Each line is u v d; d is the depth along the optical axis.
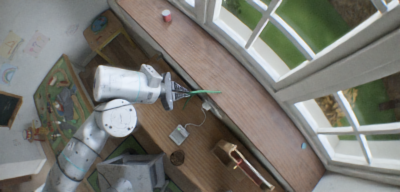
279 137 0.607
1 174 0.609
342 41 0.225
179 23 0.695
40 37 0.866
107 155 1.539
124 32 1.425
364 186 0.296
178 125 0.849
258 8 0.383
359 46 0.186
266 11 0.368
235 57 0.673
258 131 0.610
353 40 0.193
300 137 0.608
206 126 0.883
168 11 0.647
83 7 1.087
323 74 0.321
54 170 0.253
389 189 0.169
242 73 0.655
